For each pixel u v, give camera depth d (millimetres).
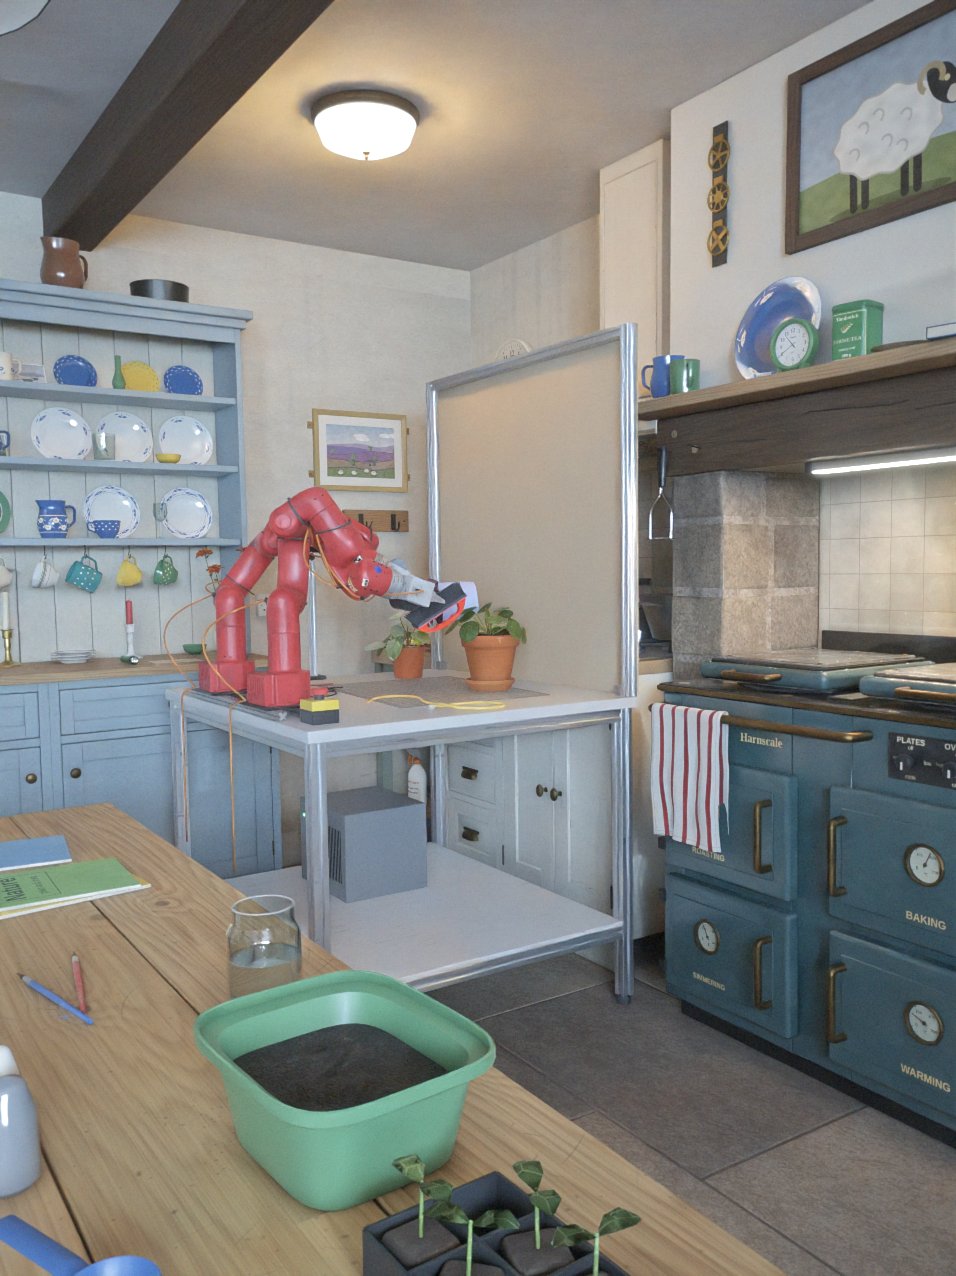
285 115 2997
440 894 3119
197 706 2939
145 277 3850
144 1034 1030
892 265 2435
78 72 2741
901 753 2176
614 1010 2852
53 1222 741
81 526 3755
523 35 2570
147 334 3853
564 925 2838
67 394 3561
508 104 2947
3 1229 682
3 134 3119
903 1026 2158
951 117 2292
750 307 2763
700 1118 2303
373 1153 738
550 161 3363
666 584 3663
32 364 3642
